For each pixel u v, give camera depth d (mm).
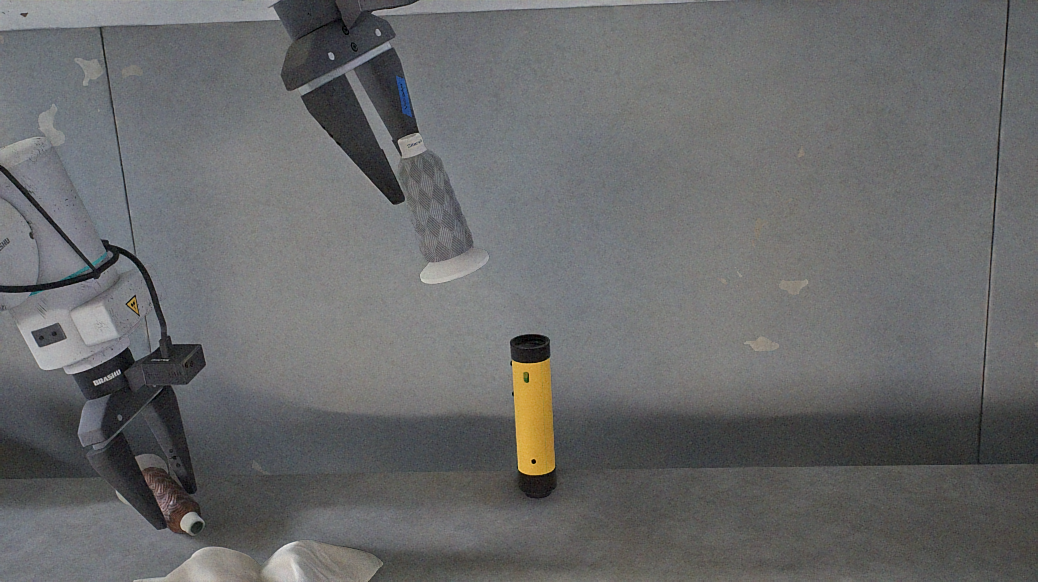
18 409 1697
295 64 965
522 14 1491
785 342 1597
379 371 1646
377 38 1034
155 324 1646
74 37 1535
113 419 1240
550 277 1590
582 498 1328
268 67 1530
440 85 1523
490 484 1365
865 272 1561
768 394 1620
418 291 1608
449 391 1648
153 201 1593
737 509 1292
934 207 1531
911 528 1243
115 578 1234
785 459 1647
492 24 1497
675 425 1642
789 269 1567
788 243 1556
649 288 1586
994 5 1453
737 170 1532
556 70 1509
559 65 1507
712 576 1184
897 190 1527
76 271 1208
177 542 1289
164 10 1511
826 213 1541
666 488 1338
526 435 1306
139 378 1253
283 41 1519
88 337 1206
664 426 1644
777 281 1572
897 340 1586
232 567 1194
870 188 1528
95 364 1239
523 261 1586
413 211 1025
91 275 1208
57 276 1199
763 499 1307
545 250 1580
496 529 1280
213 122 1556
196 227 1600
